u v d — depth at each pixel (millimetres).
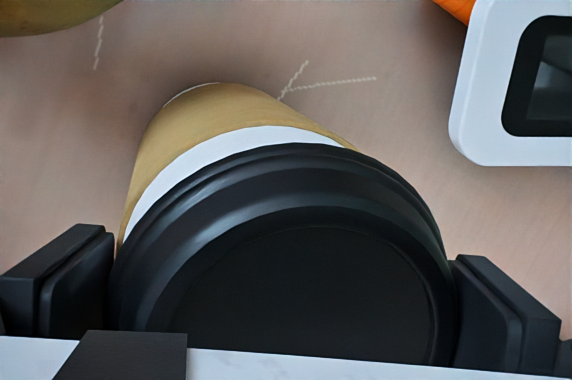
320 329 113
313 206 101
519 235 251
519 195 243
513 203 244
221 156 113
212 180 105
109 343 60
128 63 189
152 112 197
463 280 121
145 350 59
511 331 97
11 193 196
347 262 108
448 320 115
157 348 60
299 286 108
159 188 118
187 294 104
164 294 101
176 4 186
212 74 197
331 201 102
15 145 191
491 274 117
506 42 188
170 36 189
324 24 199
